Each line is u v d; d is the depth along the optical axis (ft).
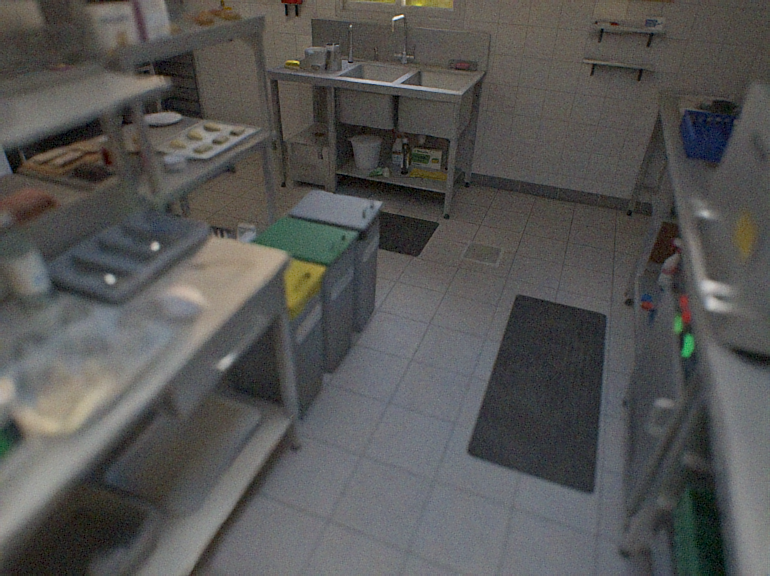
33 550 4.879
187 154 7.336
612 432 7.203
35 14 4.700
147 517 4.910
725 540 4.394
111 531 5.160
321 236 7.264
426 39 12.374
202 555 5.672
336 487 6.406
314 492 6.342
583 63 11.502
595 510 6.226
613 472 6.670
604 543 5.890
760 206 3.977
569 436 7.098
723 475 3.407
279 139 12.782
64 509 5.160
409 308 9.416
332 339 7.627
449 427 7.214
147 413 6.426
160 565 4.915
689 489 4.736
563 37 11.376
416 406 7.514
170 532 5.185
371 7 12.685
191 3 14.170
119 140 5.217
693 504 4.865
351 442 6.967
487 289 9.964
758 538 2.937
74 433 3.369
